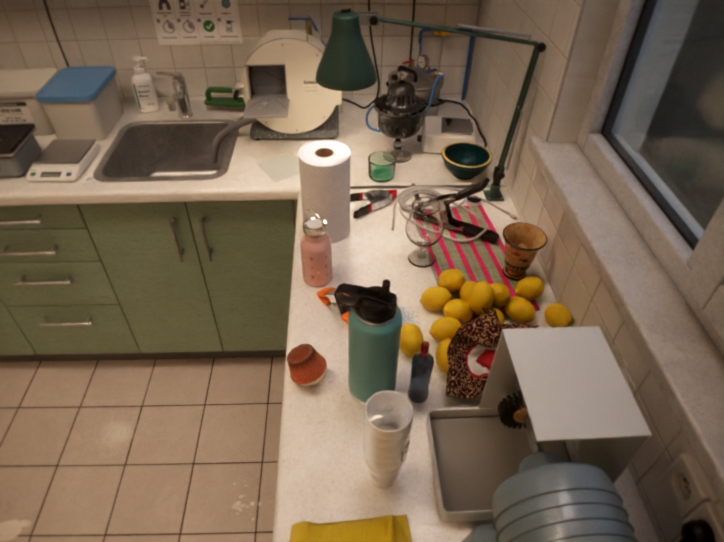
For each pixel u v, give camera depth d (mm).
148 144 1873
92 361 2172
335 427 961
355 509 850
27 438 1905
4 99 1663
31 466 1826
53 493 1754
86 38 1797
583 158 1198
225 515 1715
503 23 1535
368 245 1348
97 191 1518
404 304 1194
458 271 1184
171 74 1675
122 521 1692
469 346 1040
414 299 1206
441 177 1589
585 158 1199
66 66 1860
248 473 1824
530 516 615
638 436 669
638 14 1009
